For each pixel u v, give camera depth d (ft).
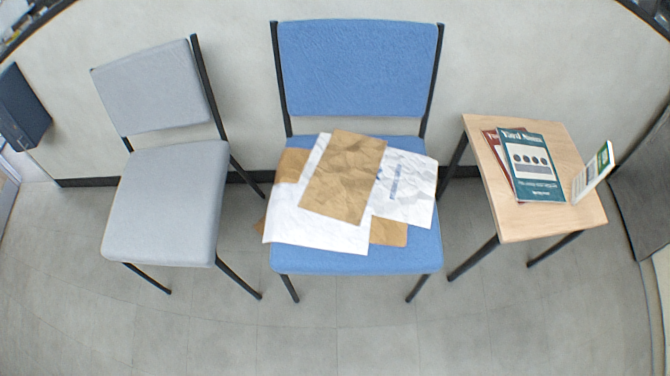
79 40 1.870
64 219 3.882
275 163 3.946
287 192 2.393
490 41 2.312
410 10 2.128
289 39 1.945
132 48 2.173
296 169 2.531
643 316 2.480
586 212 2.102
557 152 2.531
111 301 3.125
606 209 3.840
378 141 2.697
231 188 4.281
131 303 3.158
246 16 2.132
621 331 2.491
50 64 1.951
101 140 3.269
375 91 2.274
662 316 2.059
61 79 2.196
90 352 2.565
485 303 3.210
